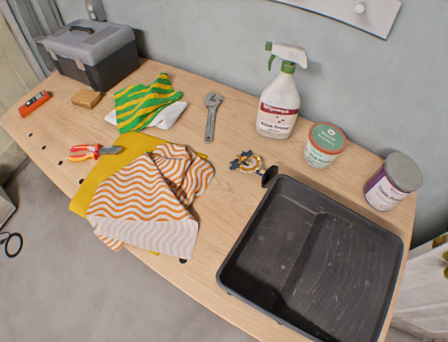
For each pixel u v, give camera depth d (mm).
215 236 510
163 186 533
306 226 516
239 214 536
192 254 489
